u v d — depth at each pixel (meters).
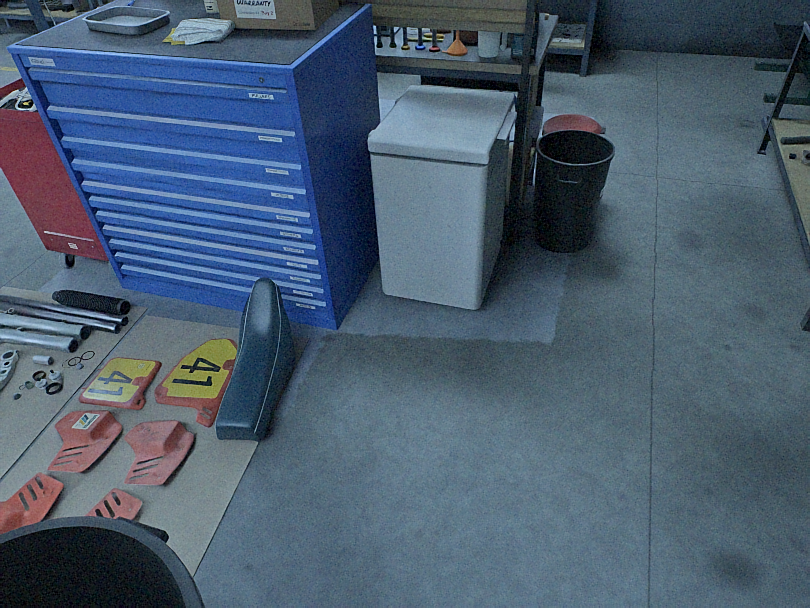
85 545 1.190
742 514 1.861
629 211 3.167
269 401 2.171
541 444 2.089
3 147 2.532
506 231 2.957
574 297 2.667
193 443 2.154
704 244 2.920
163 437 2.121
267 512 1.939
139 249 2.637
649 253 2.885
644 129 3.880
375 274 2.857
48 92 2.235
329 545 1.845
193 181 2.265
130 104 2.151
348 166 2.374
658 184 3.360
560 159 2.913
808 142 3.199
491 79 2.488
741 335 2.444
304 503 1.958
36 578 1.214
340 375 2.377
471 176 2.146
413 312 2.640
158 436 2.129
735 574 1.725
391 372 2.377
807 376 2.266
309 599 1.725
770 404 2.175
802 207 2.737
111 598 1.317
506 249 2.961
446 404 2.242
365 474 2.030
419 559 1.800
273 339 2.302
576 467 2.014
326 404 2.268
